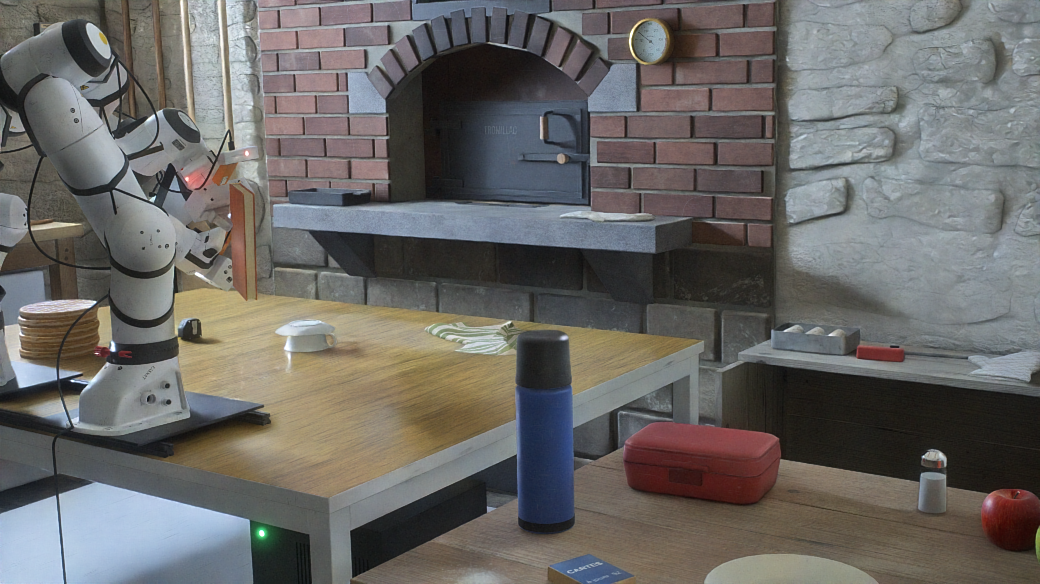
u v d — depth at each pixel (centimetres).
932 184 317.1
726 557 155.1
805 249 339.7
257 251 465.6
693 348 288.4
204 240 273.6
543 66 400.4
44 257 417.7
